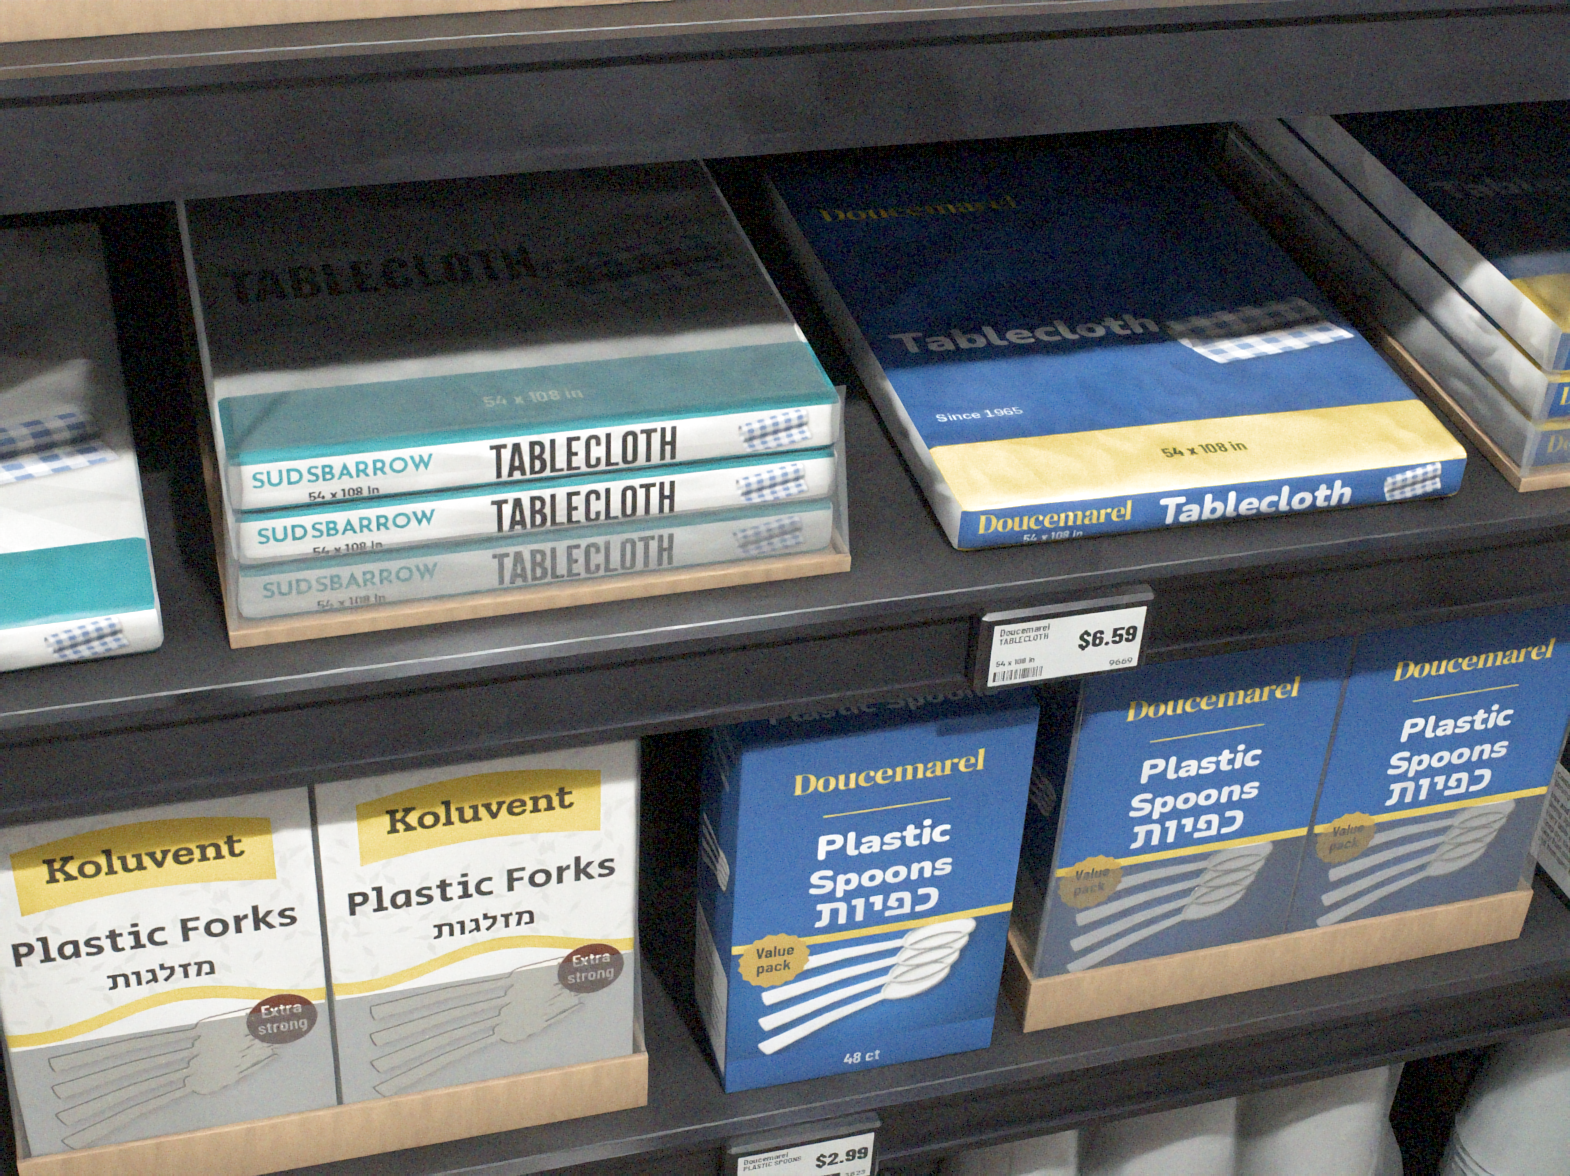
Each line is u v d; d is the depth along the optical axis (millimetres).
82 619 761
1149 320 964
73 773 766
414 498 780
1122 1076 1023
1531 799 1038
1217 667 931
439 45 657
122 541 793
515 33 667
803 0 700
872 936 947
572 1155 949
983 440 879
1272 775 978
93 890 829
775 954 938
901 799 907
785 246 1038
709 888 958
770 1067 977
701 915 981
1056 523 857
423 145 674
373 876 864
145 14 649
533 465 784
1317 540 878
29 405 859
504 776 854
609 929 915
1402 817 1019
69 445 839
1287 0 726
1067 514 856
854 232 1012
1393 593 898
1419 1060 1498
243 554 772
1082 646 850
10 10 637
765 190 1057
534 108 678
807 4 698
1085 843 968
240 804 826
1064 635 844
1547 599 920
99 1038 870
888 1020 981
